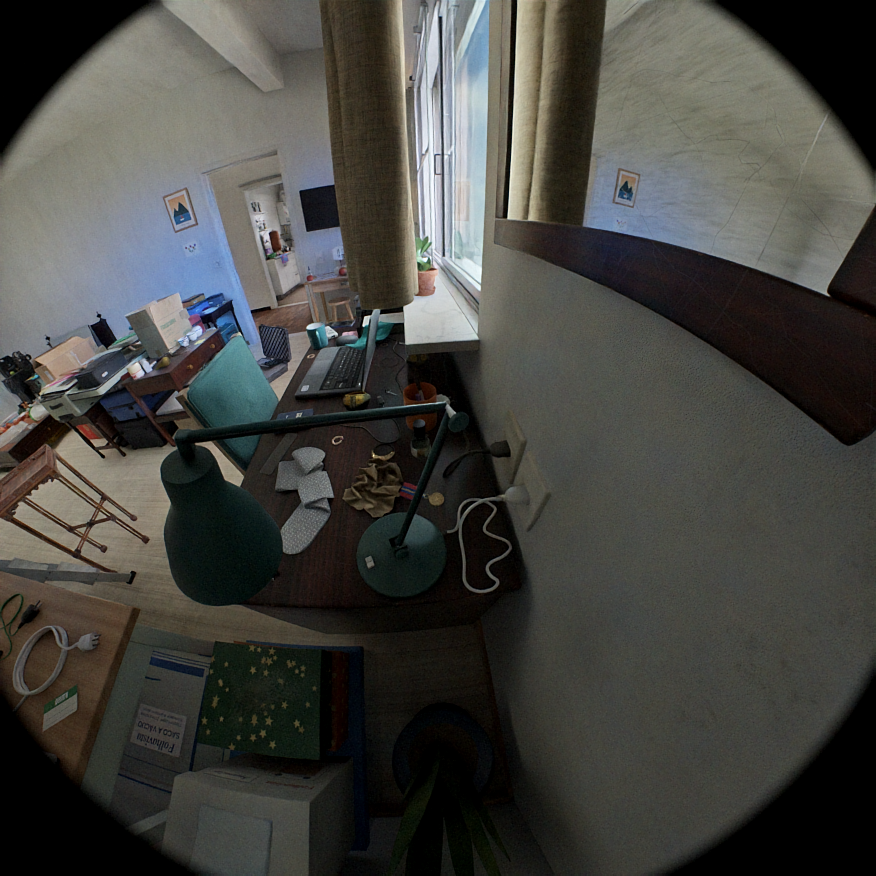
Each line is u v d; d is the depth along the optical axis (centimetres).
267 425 19.0
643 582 16.4
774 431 7.7
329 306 292.1
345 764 36.6
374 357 97.3
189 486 15.3
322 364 91.4
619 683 16.8
